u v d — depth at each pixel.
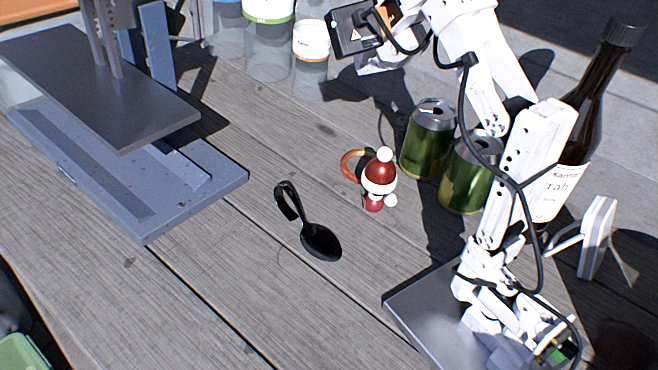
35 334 1.373
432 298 0.544
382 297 0.557
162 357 0.481
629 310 0.578
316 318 0.529
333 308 0.540
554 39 0.617
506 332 0.486
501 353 0.486
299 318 0.527
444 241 0.630
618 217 0.676
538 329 0.444
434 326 0.518
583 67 0.610
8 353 1.226
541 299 0.468
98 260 0.558
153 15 0.578
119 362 0.474
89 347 0.482
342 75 0.895
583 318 0.564
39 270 0.541
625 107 0.601
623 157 0.632
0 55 0.614
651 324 0.567
